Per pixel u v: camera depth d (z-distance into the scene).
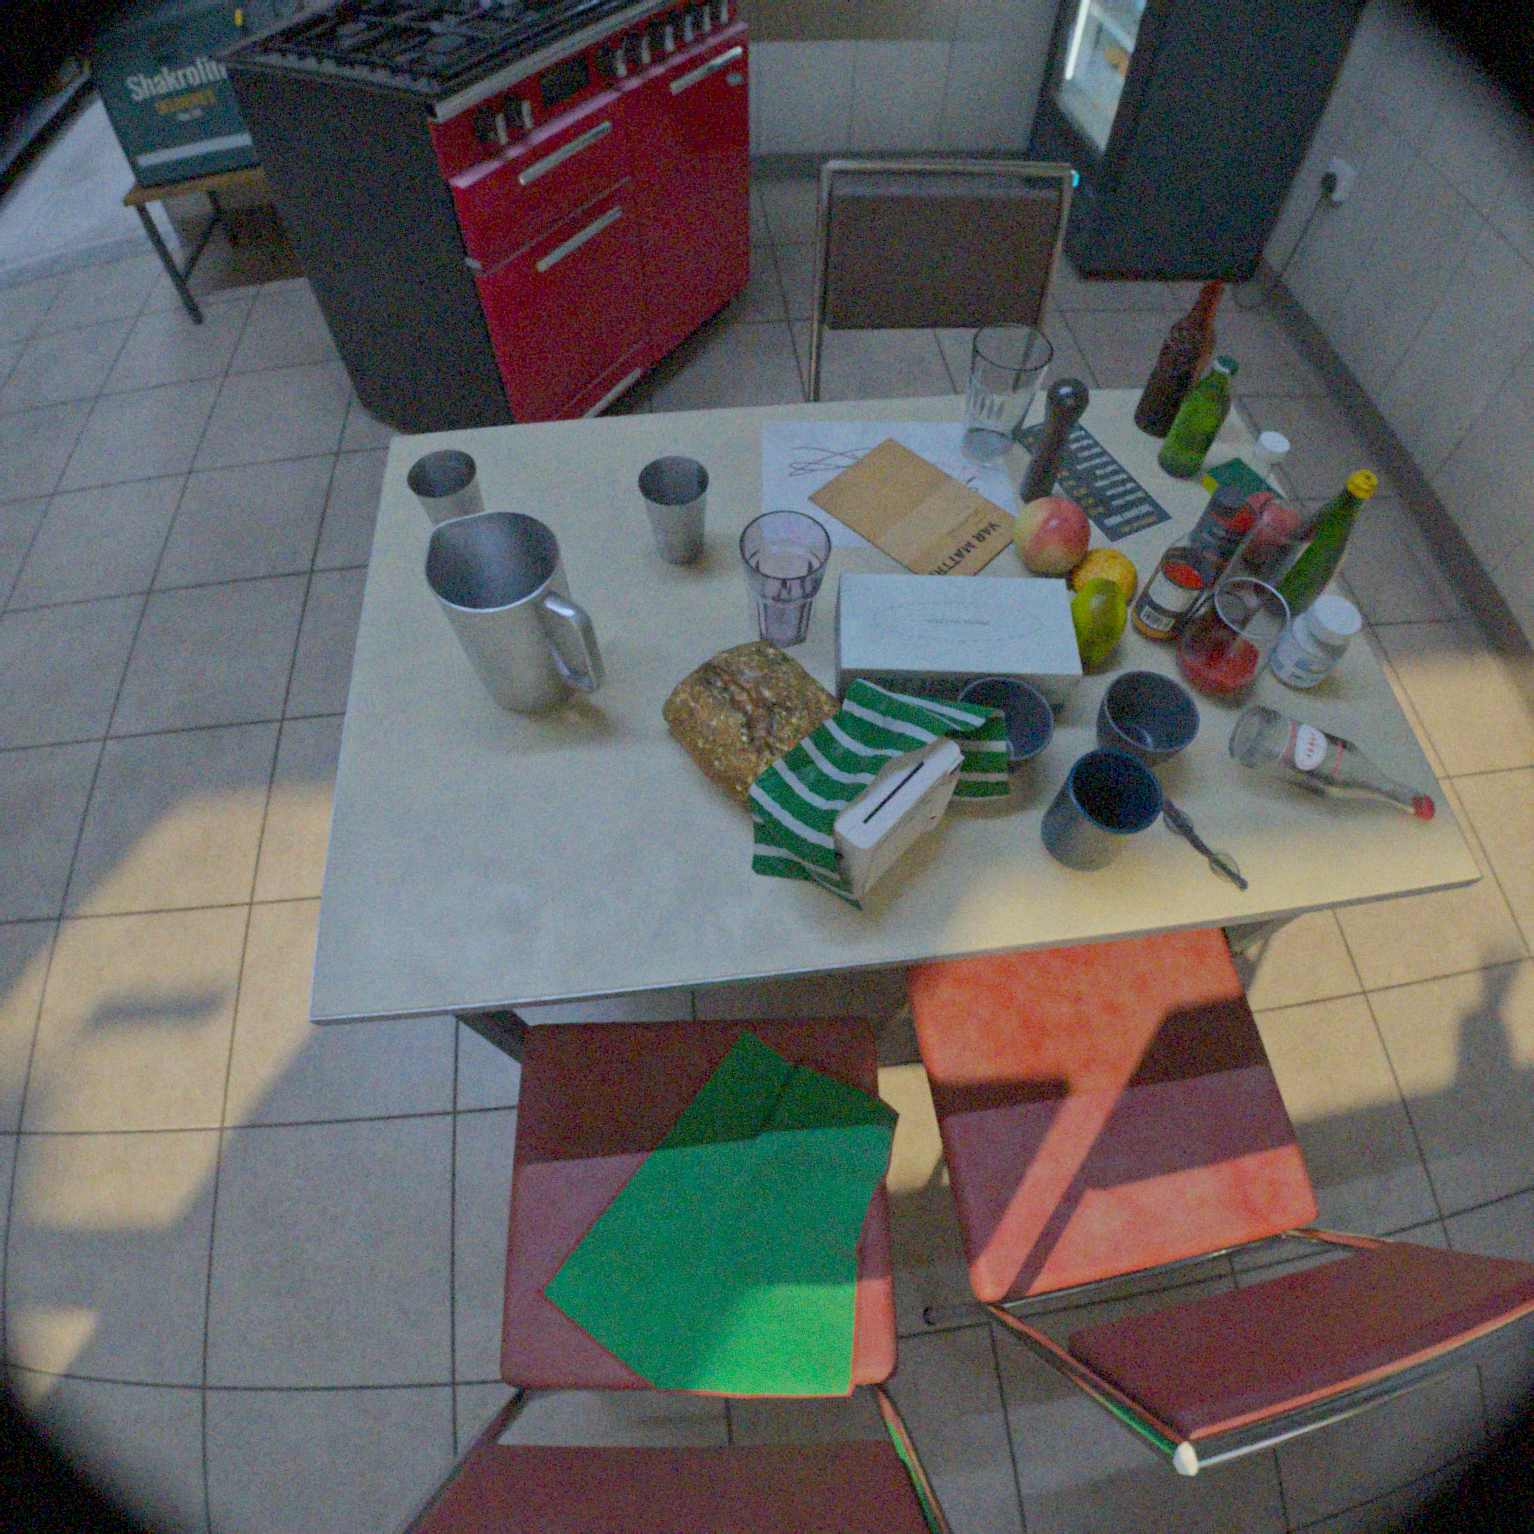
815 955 0.741
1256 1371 0.533
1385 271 1.998
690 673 0.817
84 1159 1.301
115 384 2.269
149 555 1.943
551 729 0.847
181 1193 1.286
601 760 0.831
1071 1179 0.910
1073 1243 0.878
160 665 1.787
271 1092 1.371
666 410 2.186
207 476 2.072
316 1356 1.183
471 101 1.287
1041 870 0.782
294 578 1.906
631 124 1.613
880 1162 0.906
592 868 0.777
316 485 2.051
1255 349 2.382
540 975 0.729
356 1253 1.258
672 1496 0.564
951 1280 1.259
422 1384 1.173
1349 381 2.203
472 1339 1.207
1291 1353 0.547
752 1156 0.906
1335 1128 1.362
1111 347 2.355
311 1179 1.308
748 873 0.776
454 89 1.250
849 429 1.063
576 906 0.759
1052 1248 0.876
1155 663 0.897
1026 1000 1.005
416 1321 1.215
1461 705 1.784
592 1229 0.879
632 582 0.939
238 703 1.741
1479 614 1.882
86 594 1.886
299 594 1.883
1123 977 1.020
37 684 1.761
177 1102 1.356
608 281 1.807
